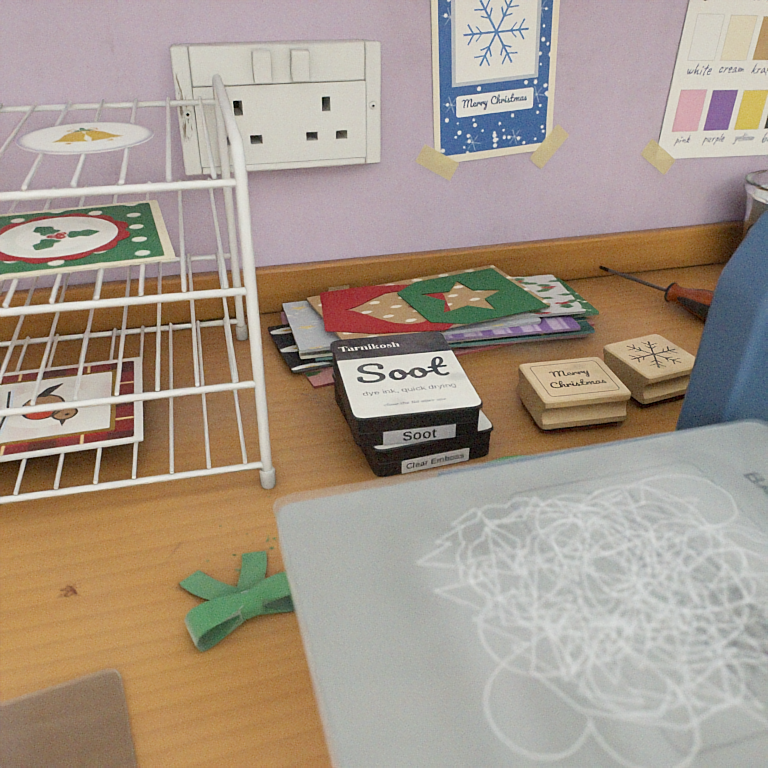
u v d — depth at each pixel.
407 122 0.608
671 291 0.652
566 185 0.676
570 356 0.587
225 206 0.549
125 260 0.402
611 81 0.638
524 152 0.649
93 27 0.516
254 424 0.504
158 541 0.408
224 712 0.320
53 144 0.392
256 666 0.340
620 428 0.504
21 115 0.531
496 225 0.677
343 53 0.535
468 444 0.465
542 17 0.593
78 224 0.446
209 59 0.513
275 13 0.542
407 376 0.476
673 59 0.643
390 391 0.460
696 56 0.645
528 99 0.623
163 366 0.568
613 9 0.607
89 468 0.462
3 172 0.546
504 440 0.491
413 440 0.450
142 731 0.313
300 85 0.537
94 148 0.386
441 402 0.450
